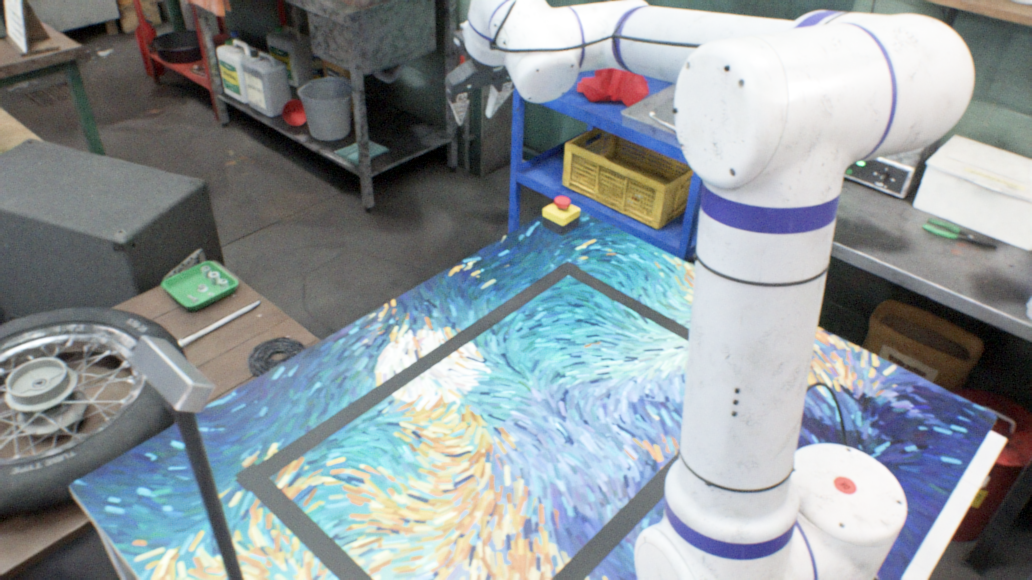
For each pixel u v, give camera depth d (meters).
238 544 1.284
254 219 3.409
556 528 1.327
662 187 2.464
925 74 0.718
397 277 3.117
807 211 0.730
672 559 0.966
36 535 1.582
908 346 2.379
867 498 1.026
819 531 0.998
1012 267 1.904
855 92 0.692
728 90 0.687
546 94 1.216
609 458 1.450
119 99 4.292
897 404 1.583
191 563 1.254
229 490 1.367
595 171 2.831
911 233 2.009
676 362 1.660
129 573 1.489
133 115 4.147
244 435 1.465
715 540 0.917
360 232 3.357
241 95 3.841
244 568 1.250
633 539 1.315
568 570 1.266
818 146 0.700
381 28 3.081
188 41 4.430
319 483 1.385
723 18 0.995
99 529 1.326
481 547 1.294
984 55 2.111
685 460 0.931
